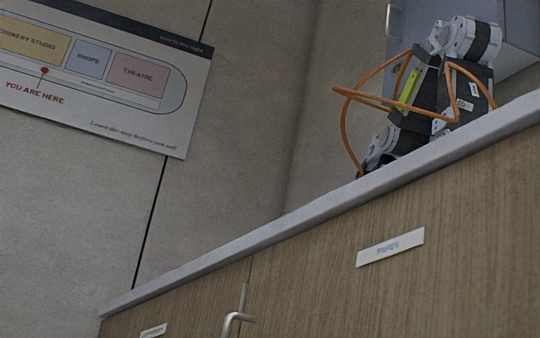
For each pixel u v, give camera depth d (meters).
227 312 1.135
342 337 0.864
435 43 1.281
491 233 0.731
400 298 0.807
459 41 1.210
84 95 1.882
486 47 1.217
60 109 1.836
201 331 1.183
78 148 1.825
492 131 0.778
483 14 1.394
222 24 2.187
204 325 1.183
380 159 1.485
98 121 1.869
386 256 0.859
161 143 1.923
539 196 0.696
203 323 1.189
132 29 2.029
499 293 0.686
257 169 2.029
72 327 1.634
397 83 1.369
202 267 1.255
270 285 1.059
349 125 1.899
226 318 1.034
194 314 1.231
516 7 1.397
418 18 1.593
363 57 1.987
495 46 1.218
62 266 1.685
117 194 1.821
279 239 1.101
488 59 1.230
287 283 1.022
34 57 1.862
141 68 1.990
